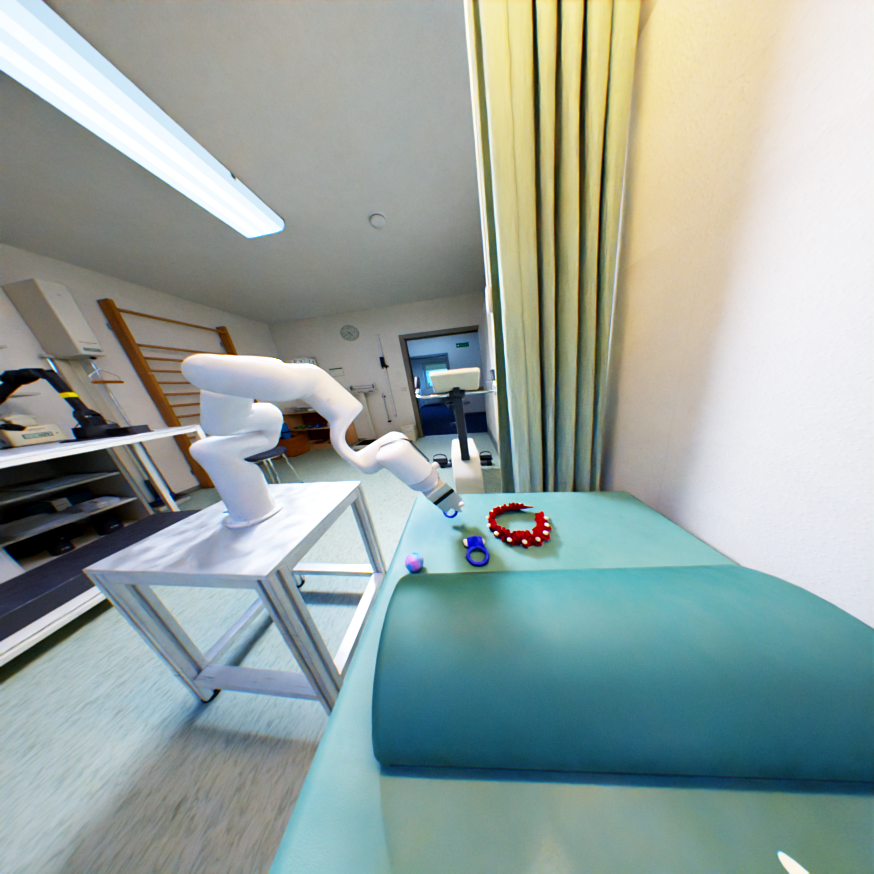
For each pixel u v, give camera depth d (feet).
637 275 1.710
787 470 1.030
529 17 1.387
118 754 1.656
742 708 0.573
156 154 2.864
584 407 2.078
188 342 7.063
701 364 1.338
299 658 1.486
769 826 0.501
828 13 0.784
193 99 2.533
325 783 0.610
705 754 0.547
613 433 2.224
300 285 6.942
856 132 0.761
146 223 4.136
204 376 1.100
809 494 0.971
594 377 2.058
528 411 2.161
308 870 0.500
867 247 0.767
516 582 0.929
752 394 1.120
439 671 0.676
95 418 3.365
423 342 16.176
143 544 1.641
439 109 2.836
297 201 3.970
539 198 1.799
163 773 1.550
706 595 0.792
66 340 4.411
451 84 2.610
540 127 1.557
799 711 0.561
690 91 1.220
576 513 1.675
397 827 0.539
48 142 2.800
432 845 0.515
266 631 2.441
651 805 0.537
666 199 1.421
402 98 2.695
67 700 2.003
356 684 0.811
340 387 1.432
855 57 0.746
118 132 2.605
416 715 0.623
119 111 2.426
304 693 1.656
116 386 5.475
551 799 0.557
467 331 9.340
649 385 1.727
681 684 0.608
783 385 1.008
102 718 1.862
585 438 2.159
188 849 1.275
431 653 0.711
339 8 2.025
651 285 1.602
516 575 0.987
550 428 2.155
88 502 4.175
